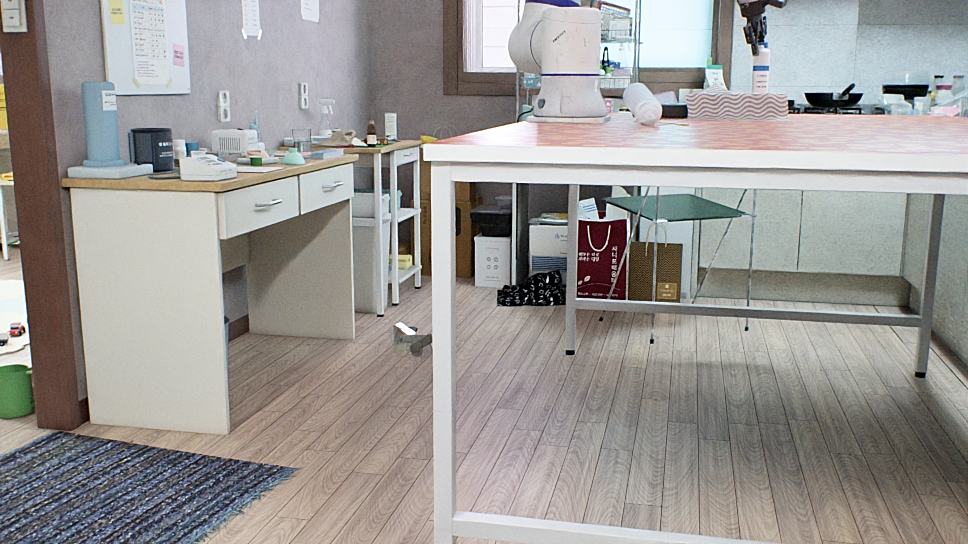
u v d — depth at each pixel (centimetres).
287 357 351.4
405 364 343.4
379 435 274.3
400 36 511.9
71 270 273.9
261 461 255.1
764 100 267.0
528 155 156.9
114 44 287.0
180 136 329.3
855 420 288.2
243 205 272.9
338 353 356.9
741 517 223.4
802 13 467.2
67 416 275.7
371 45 516.2
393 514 224.2
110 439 269.1
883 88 442.7
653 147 154.2
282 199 299.1
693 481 243.5
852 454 261.7
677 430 279.2
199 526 216.8
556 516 223.5
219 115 354.6
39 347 272.9
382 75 518.2
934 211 318.5
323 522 219.9
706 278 451.5
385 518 222.1
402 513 224.7
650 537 167.5
